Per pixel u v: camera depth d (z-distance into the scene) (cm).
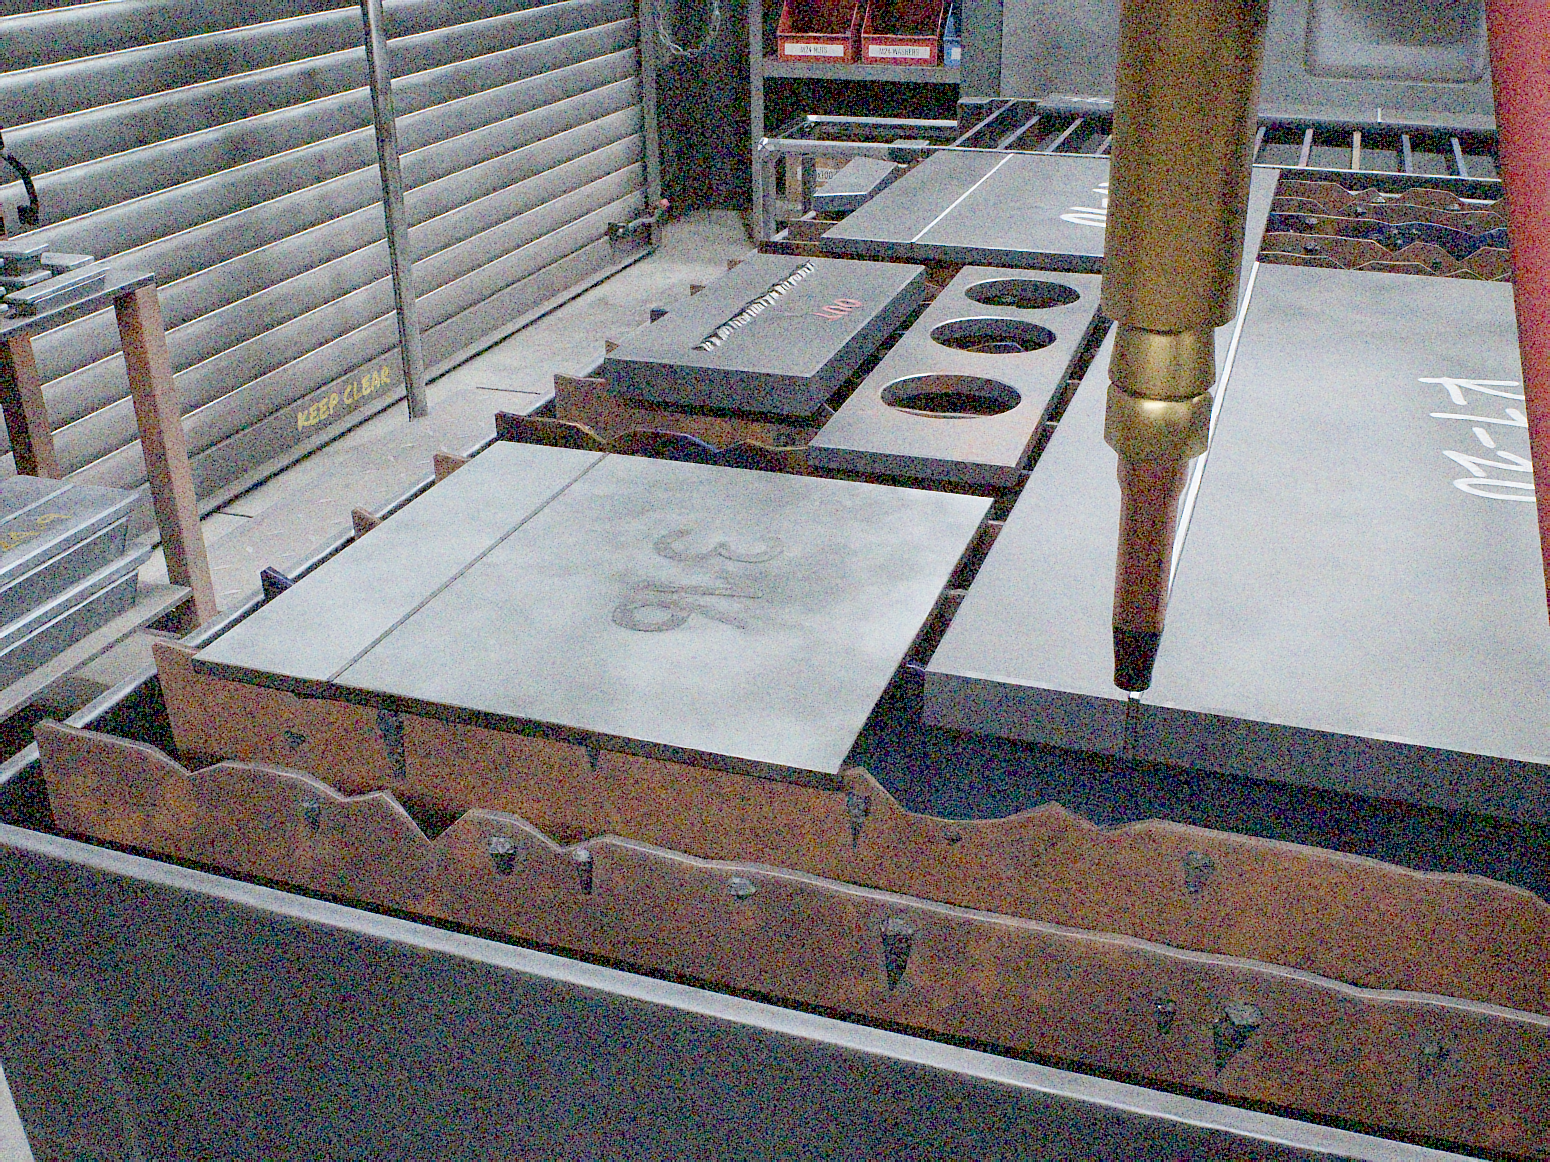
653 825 46.0
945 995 38.0
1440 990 39.3
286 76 272.1
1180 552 50.7
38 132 220.8
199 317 260.8
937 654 44.7
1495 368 67.6
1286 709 41.6
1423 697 42.0
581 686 46.1
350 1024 40.5
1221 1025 35.5
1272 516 53.2
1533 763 39.2
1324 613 46.6
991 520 58.2
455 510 58.3
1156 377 36.0
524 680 46.5
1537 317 24.9
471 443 69.8
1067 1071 34.0
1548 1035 33.0
